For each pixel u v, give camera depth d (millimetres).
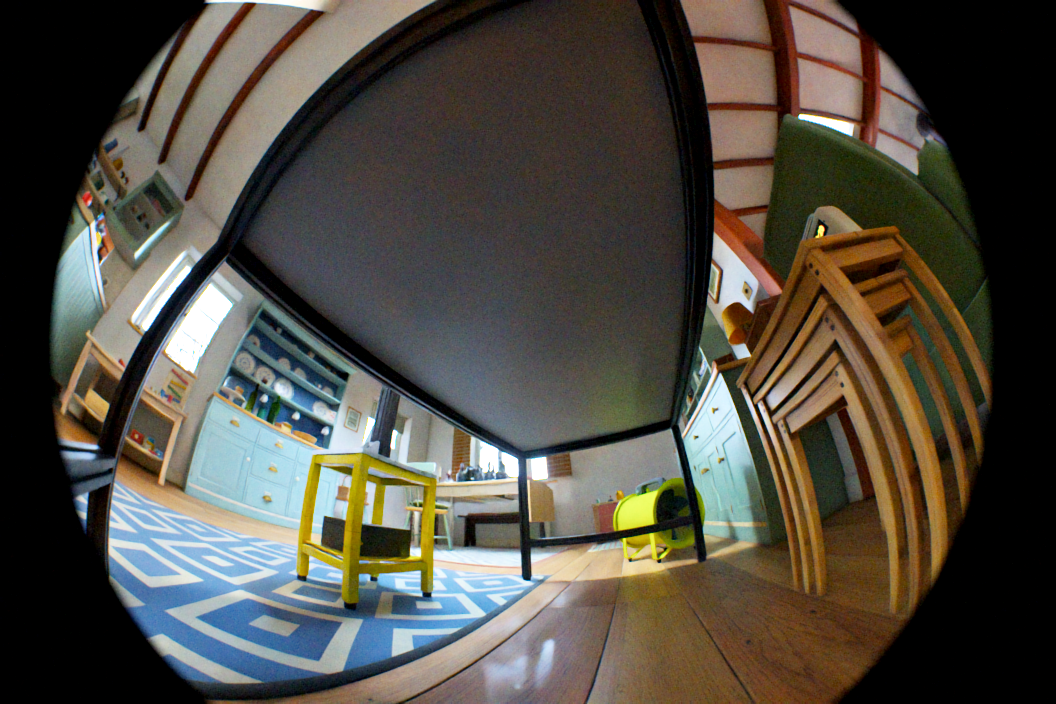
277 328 2229
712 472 1254
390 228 379
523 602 664
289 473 1749
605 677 199
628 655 251
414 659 248
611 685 174
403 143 274
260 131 1024
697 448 1504
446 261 444
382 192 328
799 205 445
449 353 659
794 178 413
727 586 409
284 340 2252
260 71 588
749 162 1599
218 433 1204
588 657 272
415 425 4375
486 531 3331
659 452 3124
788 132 337
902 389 87
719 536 1102
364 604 461
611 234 411
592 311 560
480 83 221
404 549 716
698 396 1938
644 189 342
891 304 145
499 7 132
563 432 1161
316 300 481
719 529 1110
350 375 3095
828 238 196
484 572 1228
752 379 465
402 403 4220
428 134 269
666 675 162
